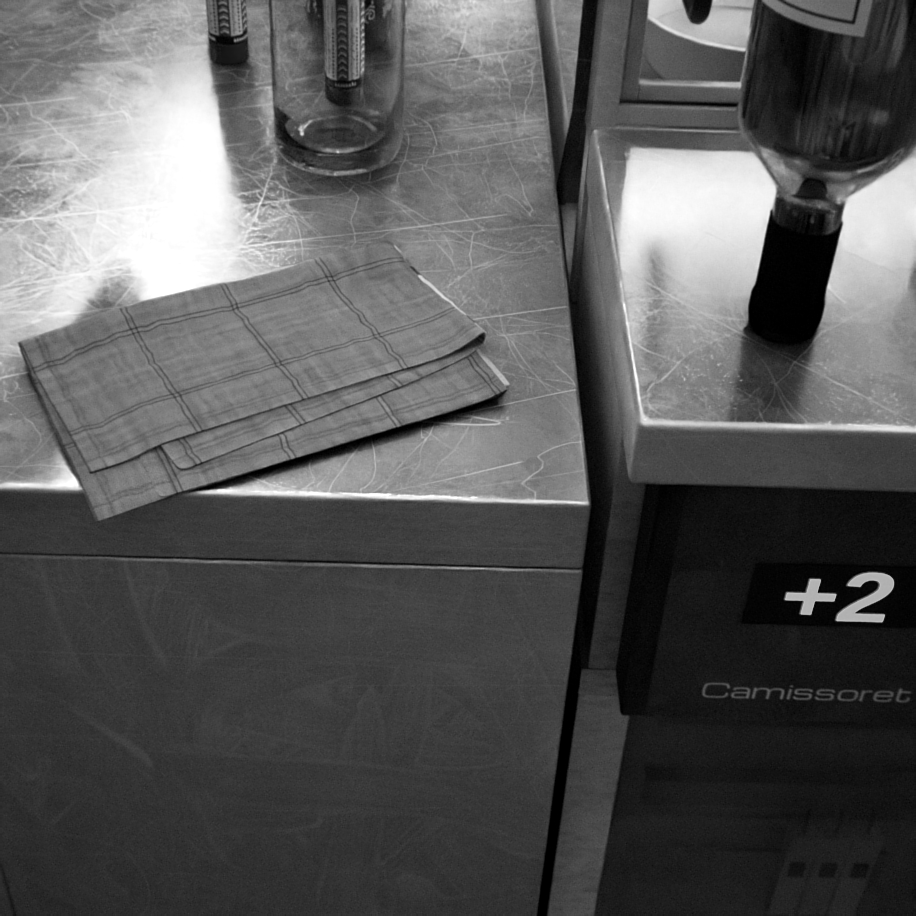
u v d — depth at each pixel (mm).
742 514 631
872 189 732
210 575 629
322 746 706
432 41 959
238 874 777
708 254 676
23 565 624
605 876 909
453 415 645
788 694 710
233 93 886
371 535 614
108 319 665
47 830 750
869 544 644
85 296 707
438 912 801
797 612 671
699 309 640
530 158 837
